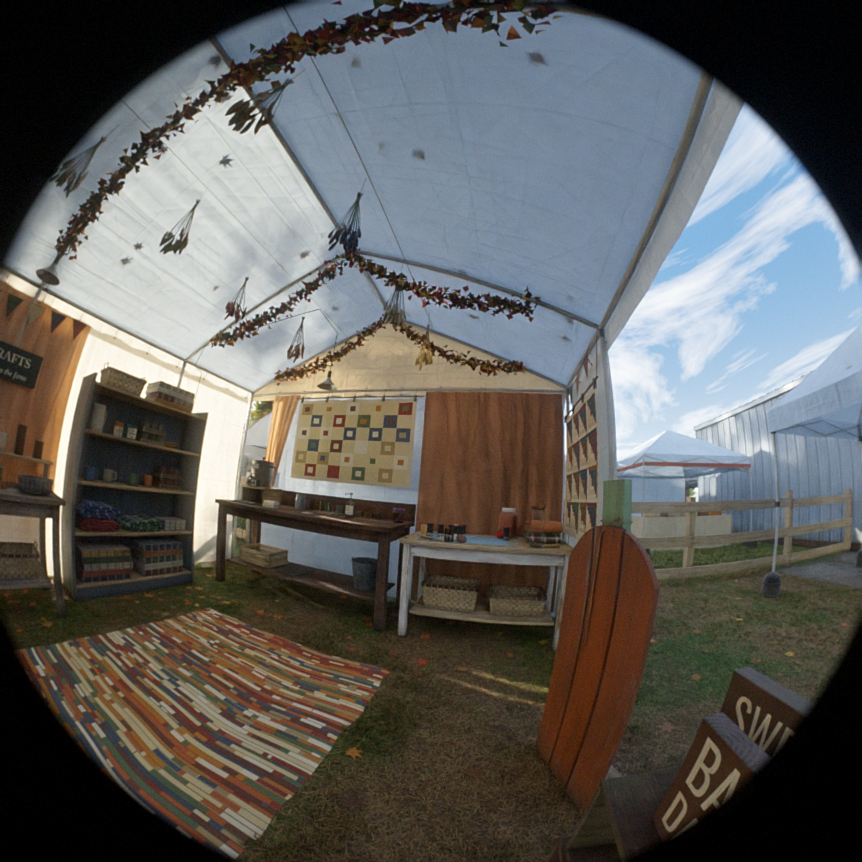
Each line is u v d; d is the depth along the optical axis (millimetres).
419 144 996
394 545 2852
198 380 2698
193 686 892
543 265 1477
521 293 1824
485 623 2272
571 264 1357
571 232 1151
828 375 1367
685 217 658
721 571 2747
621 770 587
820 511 2900
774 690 157
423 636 1976
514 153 874
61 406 1250
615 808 201
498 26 326
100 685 574
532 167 906
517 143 819
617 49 291
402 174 1226
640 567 644
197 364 2636
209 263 1710
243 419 3422
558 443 2634
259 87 748
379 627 2008
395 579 2781
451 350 2902
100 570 1299
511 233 1350
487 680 1400
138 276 1435
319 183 1513
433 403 2943
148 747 439
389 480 2886
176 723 625
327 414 3157
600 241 1110
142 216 1083
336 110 886
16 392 853
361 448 3001
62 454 1288
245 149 1093
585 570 874
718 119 295
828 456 2808
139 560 1713
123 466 1796
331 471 3029
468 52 487
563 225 1134
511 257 1542
